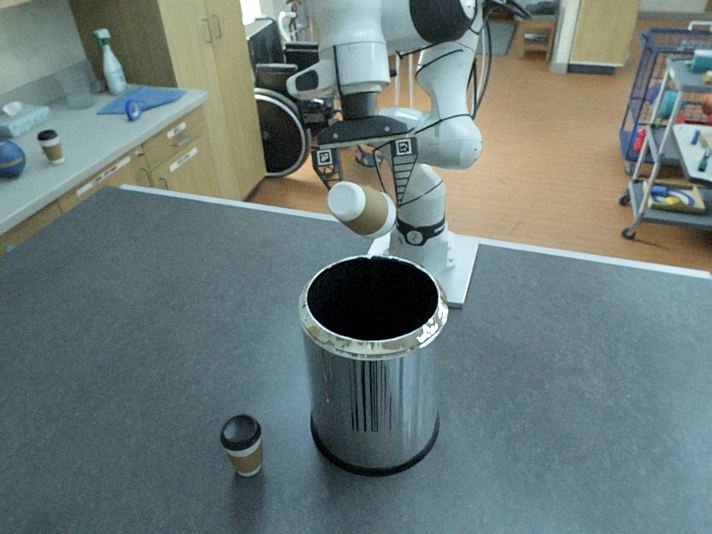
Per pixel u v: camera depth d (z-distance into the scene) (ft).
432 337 2.529
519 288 4.245
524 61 18.529
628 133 12.503
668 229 9.968
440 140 3.579
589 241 9.721
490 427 3.209
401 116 3.744
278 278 4.427
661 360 3.601
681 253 9.356
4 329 4.013
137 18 7.677
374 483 2.937
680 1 22.174
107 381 3.576
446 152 3.585
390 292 3.114
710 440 3.100
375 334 3.325
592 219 10.310
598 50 16.732
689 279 4.281
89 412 3.374
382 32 2.321
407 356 2.470
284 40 14.610
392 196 11.222
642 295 4.139
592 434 3.152
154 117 7.191
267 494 2.902
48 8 7.577
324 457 3.075
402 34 2.293
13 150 5.701
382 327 3.285
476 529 2.721
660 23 22.262
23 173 5.936
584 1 16.089
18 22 7.182
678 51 10.048
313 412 3.029
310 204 11.042
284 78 10.779
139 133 6.770
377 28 2.163
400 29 2.276
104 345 3.850
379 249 4.621
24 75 7.393
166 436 3.216
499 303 4.107
